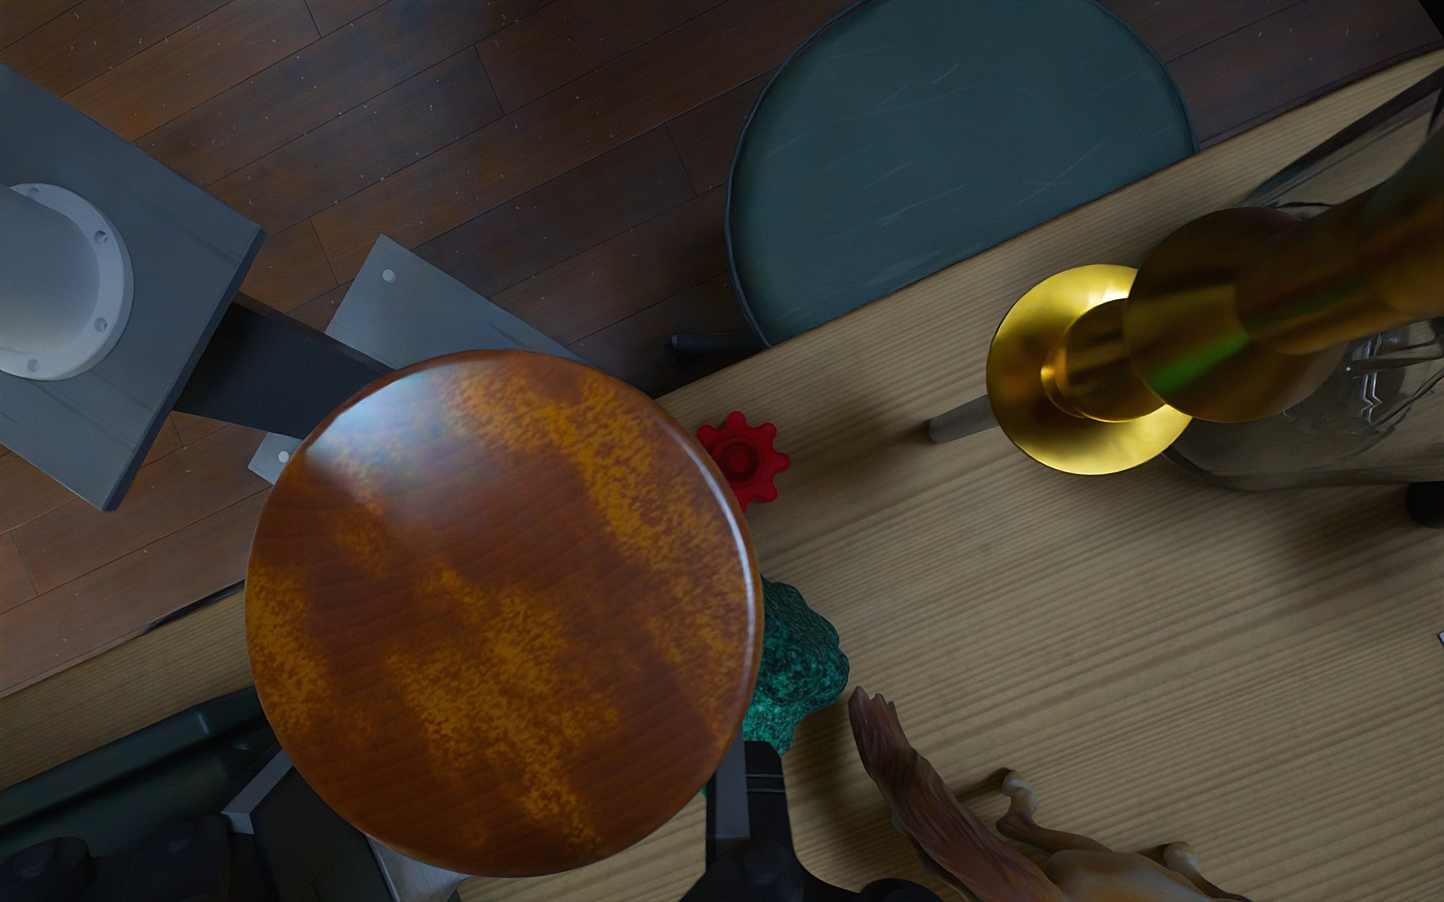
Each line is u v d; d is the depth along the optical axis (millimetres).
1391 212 84
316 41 1103
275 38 1110
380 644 120
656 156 1058
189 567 1162
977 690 290
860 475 291
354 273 1113
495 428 117
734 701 115
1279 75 968
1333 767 277
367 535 120
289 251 1122
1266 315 108
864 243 519
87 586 1182
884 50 515
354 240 1111
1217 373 119
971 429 243
